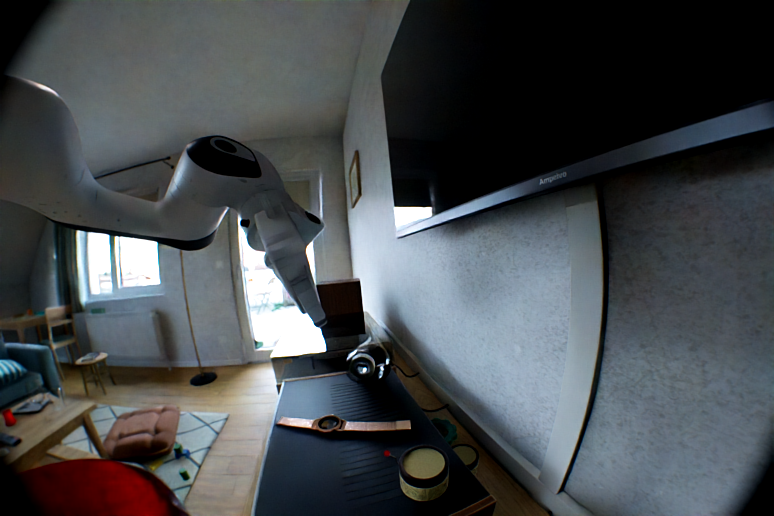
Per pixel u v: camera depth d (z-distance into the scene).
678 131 0.062
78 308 1.278
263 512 0.153
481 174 0.266
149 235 0.216
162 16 0.474
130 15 0.358
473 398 0.422
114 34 0.389
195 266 1.934
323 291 1.075
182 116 1.323
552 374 0.240
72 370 1.156
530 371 0.278
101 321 1.451
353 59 1.234
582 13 0.084
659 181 0.110
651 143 0.081
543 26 0.121
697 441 0.061
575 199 0.187
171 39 0.635
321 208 2.379
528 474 0.235
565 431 0.193
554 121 0.152
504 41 0.170
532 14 0.124
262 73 1.190
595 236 0.170
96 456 0.404
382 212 0.990
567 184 0.157
